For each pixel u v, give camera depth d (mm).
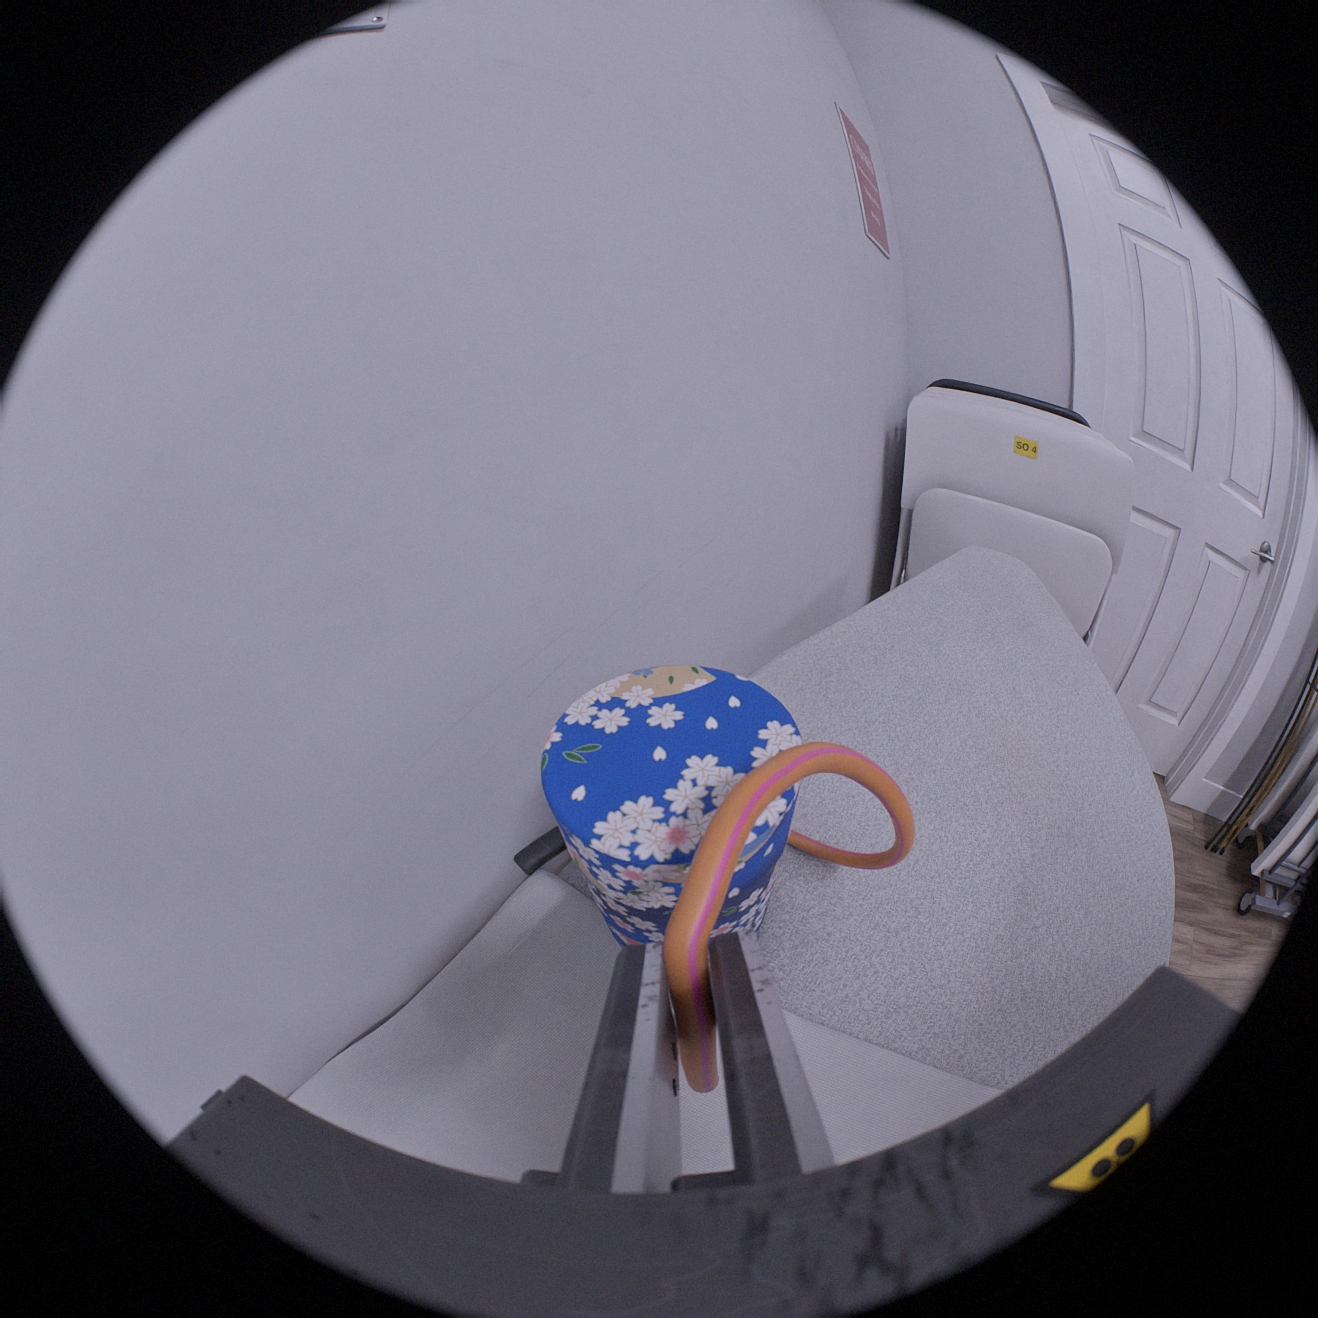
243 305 61
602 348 179
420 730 166
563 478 189
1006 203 373
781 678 316
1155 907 99
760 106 171
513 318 139
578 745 132
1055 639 293
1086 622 524
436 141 71
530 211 118
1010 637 307
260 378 78
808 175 264
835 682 304
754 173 206
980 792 210
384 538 134
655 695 148
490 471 159
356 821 148
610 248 156
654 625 278
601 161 125
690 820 107
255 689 106
